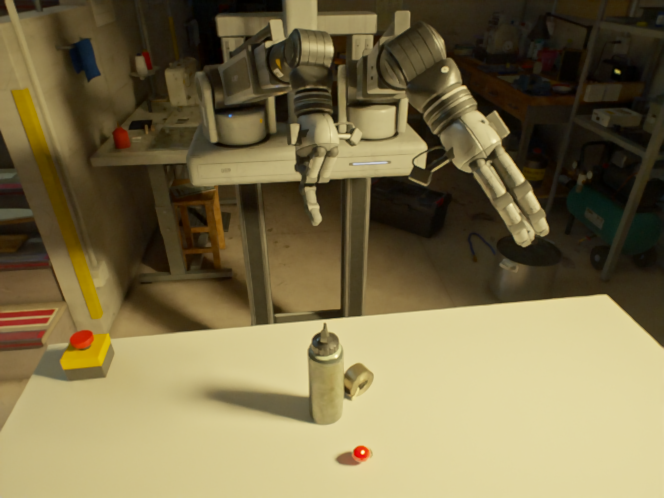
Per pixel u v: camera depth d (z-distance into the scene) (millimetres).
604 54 3058
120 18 2622
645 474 723
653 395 854
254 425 800
